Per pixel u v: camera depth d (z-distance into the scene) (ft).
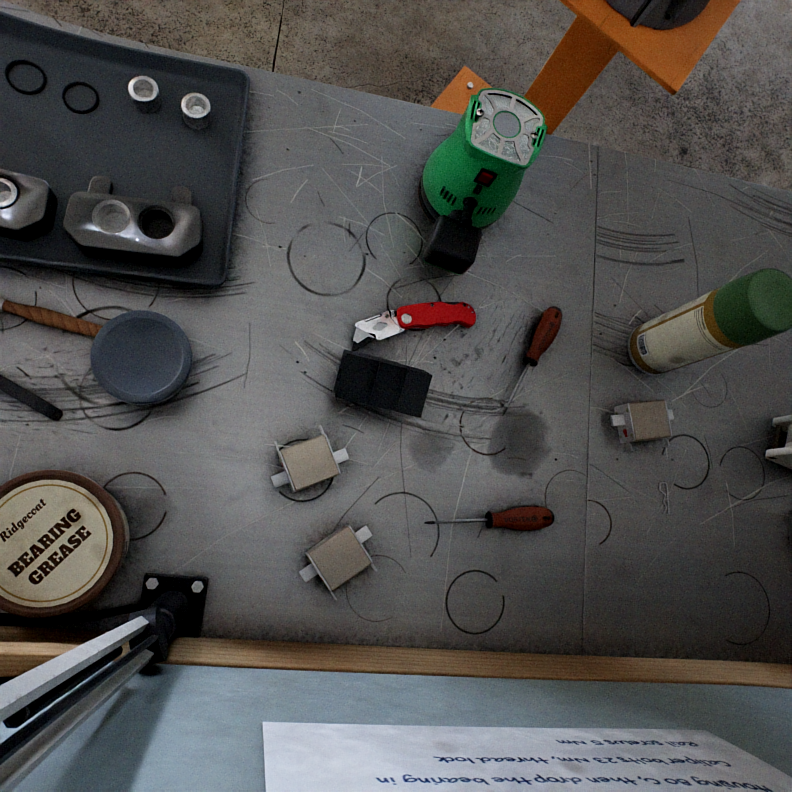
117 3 5.347
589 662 2.127
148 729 1.105
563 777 1.053
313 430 2.167
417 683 1.608
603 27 3.332
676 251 2.627
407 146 2.428
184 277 2.139
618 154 2.643
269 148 2.301
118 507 1.883
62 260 2.060
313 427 2.169
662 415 2.373
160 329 1.934
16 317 2.013
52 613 1.709
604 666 2.080
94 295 2.079
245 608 2.024
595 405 2.426
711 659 2.359
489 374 2.349
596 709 1.503
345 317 2.260
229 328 2.161
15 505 1.735
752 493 2.518
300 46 5.665
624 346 2.497
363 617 2.102
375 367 2.020
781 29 6.980
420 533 2.191
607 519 2.358
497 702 1.495
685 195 2.686
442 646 2.144
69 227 1.988
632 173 2.643
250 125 2.299
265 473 2.107
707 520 2.452
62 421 1.994
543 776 1.050
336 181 2.338
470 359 2.342
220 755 1.021
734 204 2.738
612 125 6.290
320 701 1.376
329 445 2.074
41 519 1.744
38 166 2.093
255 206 2.253
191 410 2.088
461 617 2.175
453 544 2.211
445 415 2.284
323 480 2.053
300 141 2.332
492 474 2.286
